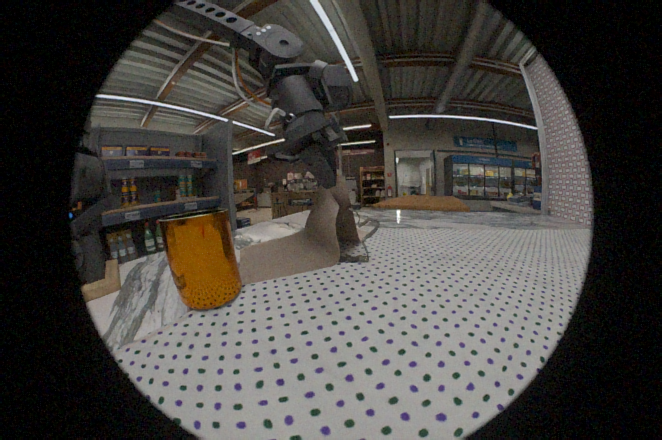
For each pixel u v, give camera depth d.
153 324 0.084
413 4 1.140
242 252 0.274
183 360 0.064
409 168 13.376
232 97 3.788
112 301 0.079
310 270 0.226
